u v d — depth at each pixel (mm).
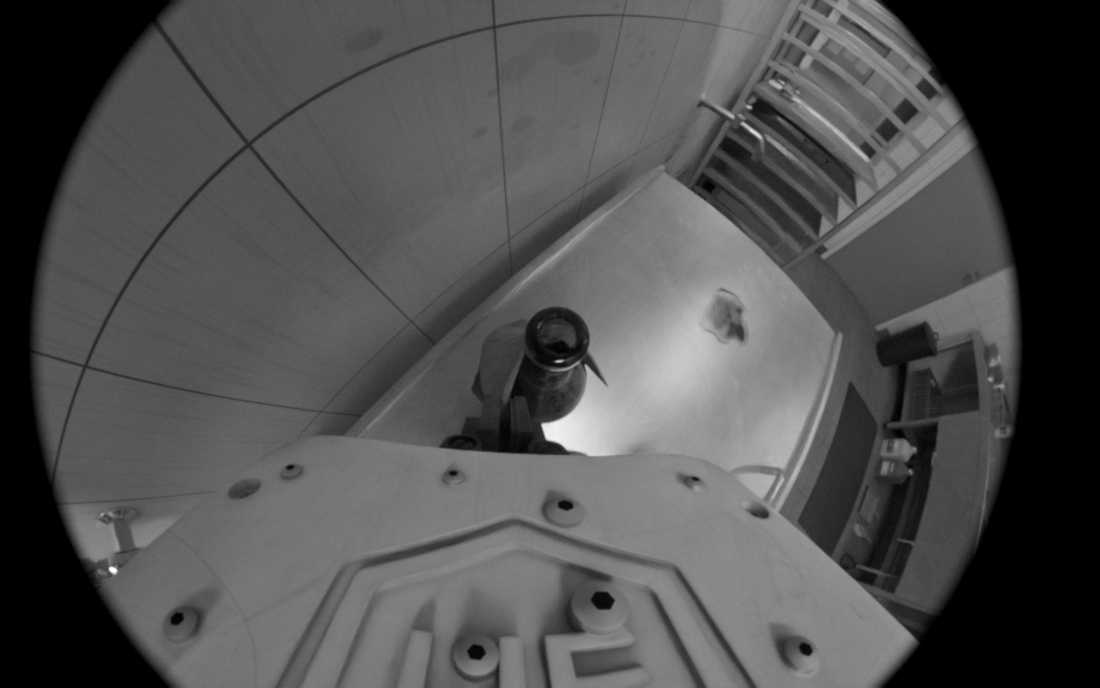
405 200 220
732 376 358
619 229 434
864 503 946
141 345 85
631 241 427
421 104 155
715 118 716
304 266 182
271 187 119
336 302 239
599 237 427
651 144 518
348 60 94
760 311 393
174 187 66
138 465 100
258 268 147
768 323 386
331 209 169
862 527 850
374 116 138
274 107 85
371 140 151
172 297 96
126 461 87
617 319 384
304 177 133
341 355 299
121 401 77
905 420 927
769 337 378
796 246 857
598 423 340
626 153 469
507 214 361
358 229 203
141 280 71
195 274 105
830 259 1502
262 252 142
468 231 327
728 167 991
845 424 1133
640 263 414
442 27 111
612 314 386
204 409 159
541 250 541
